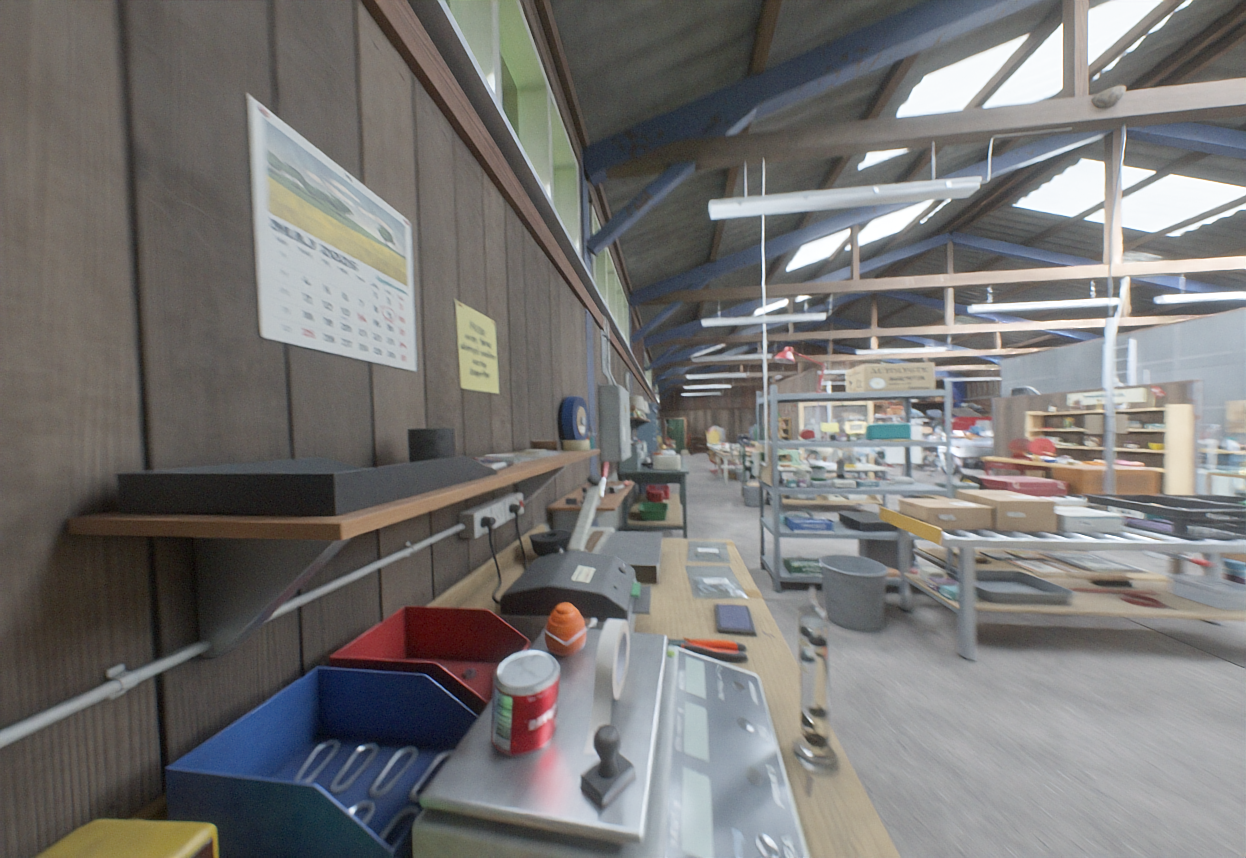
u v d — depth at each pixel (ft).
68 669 1.100
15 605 1.014
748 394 52.564
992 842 3.138
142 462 1.266
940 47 8.876
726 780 1.213
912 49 7.371
